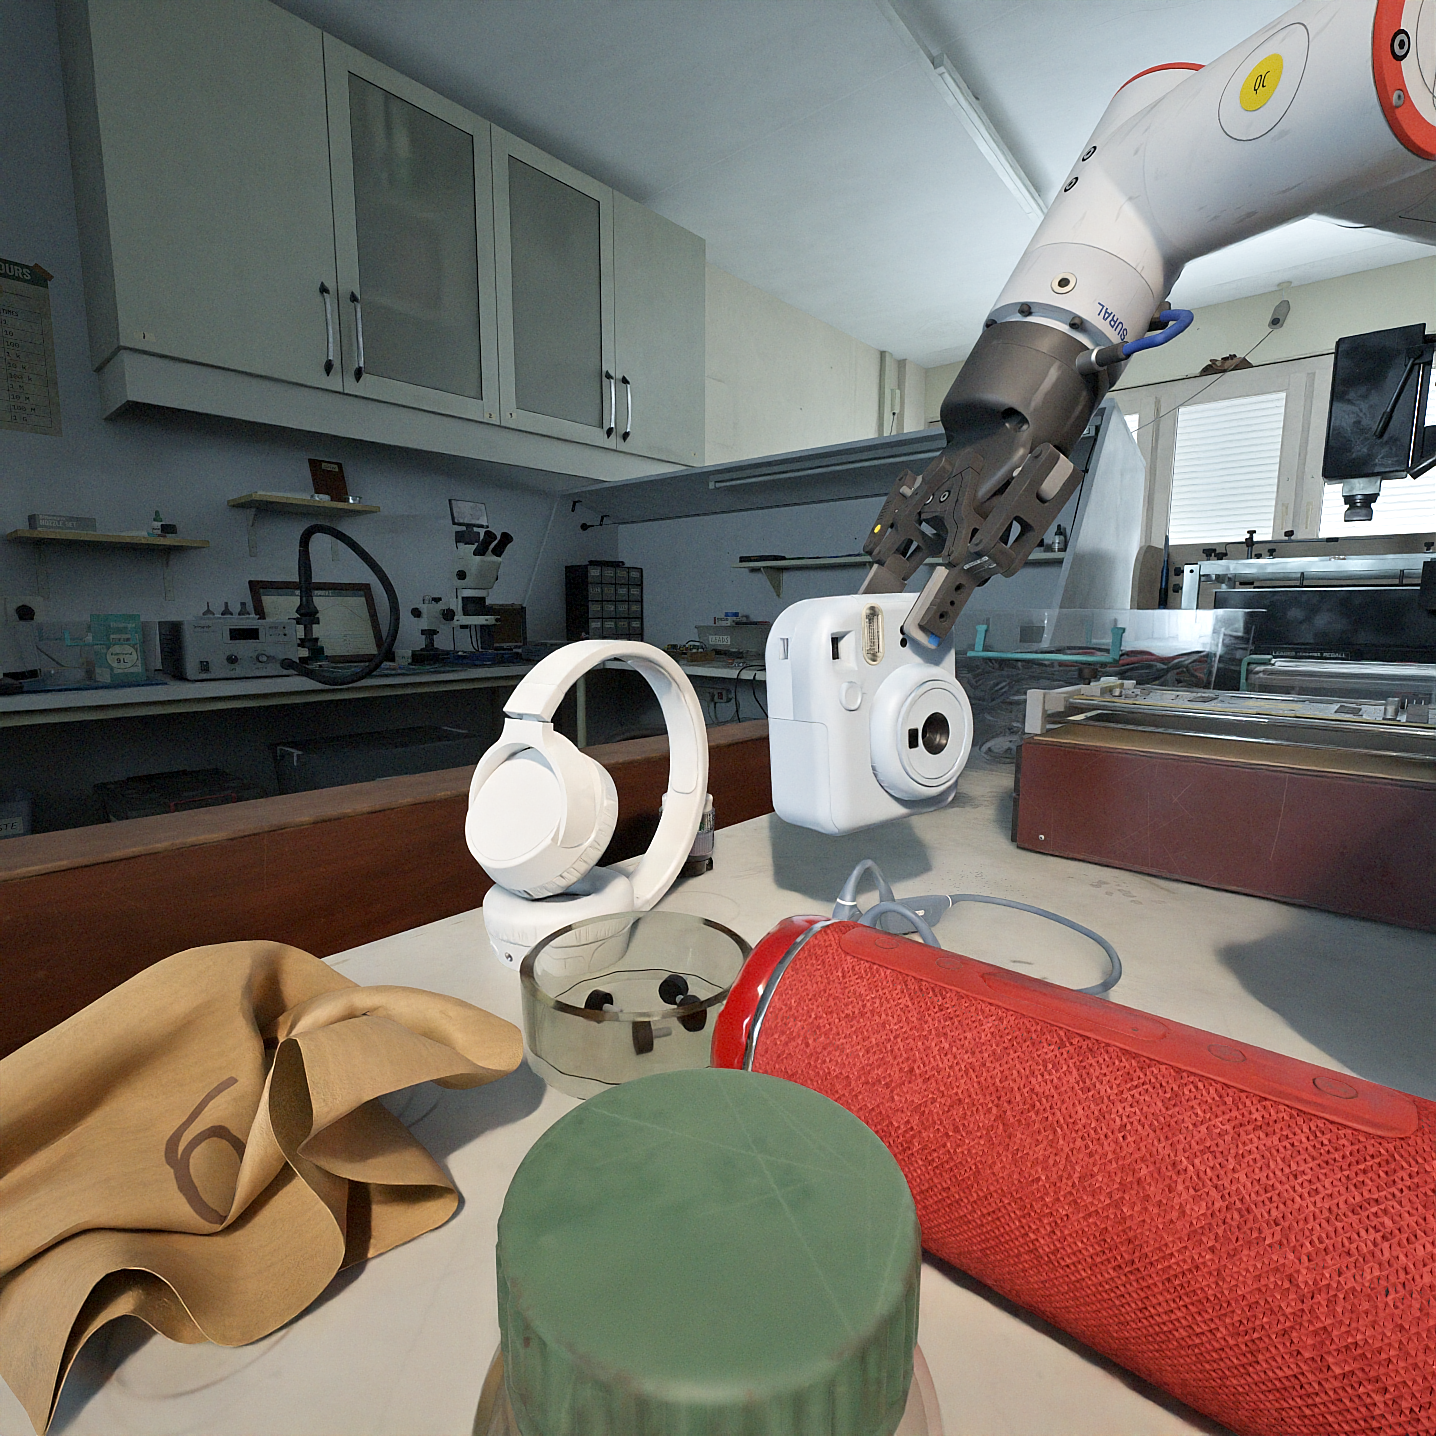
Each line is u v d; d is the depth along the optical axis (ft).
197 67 6.229
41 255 6.416
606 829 1.214
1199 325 14.121
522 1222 0.350
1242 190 1.079
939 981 0.679
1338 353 4.477
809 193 10.289
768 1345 0.291
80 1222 0.615
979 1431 0.546
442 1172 0.733
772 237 11.506
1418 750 1.663
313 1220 0.710
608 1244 0.338
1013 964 1.267
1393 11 0.866
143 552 7.122
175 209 6.205
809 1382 0.281
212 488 7.489
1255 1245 0.470
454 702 9.661
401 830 1.703
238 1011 0.800
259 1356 0.599
